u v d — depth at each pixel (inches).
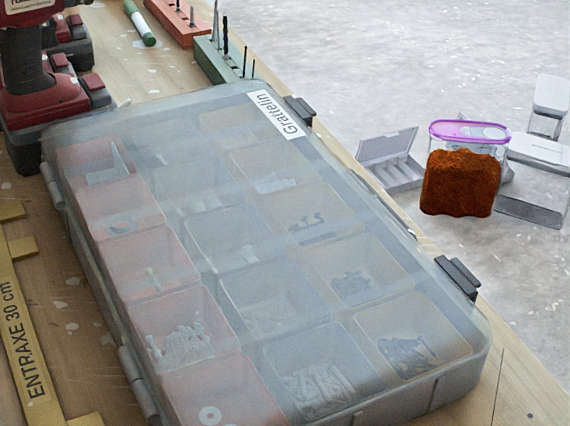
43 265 28.86
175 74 40.56
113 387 24.58
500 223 85.12
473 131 79.82
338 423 21.45
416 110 103.14
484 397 24.80
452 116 102.39
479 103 105.46
